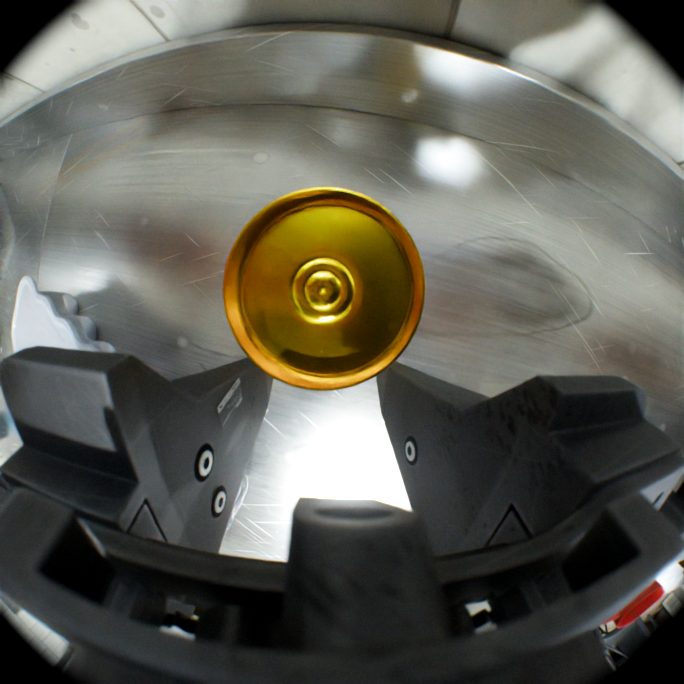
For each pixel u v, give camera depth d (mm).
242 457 77
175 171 221
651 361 198
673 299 184
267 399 97
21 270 261
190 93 183
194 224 227
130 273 240
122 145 222
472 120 169
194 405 50
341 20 109
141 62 127
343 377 83
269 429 246
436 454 64
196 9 93
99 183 231
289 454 247
